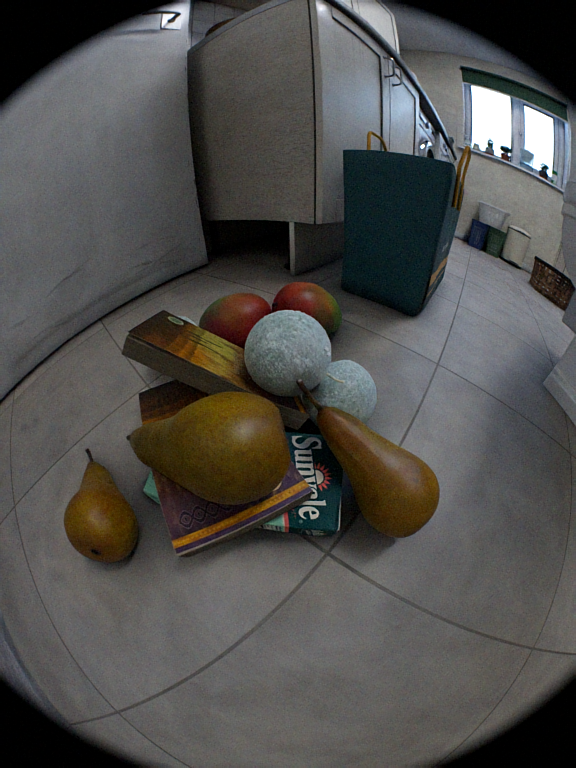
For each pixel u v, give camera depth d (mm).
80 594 118
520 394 288
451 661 74
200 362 183
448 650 85
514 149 561
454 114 652
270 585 158
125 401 302
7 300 244
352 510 203
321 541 185
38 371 374
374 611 134
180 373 177
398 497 144
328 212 424
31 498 179
